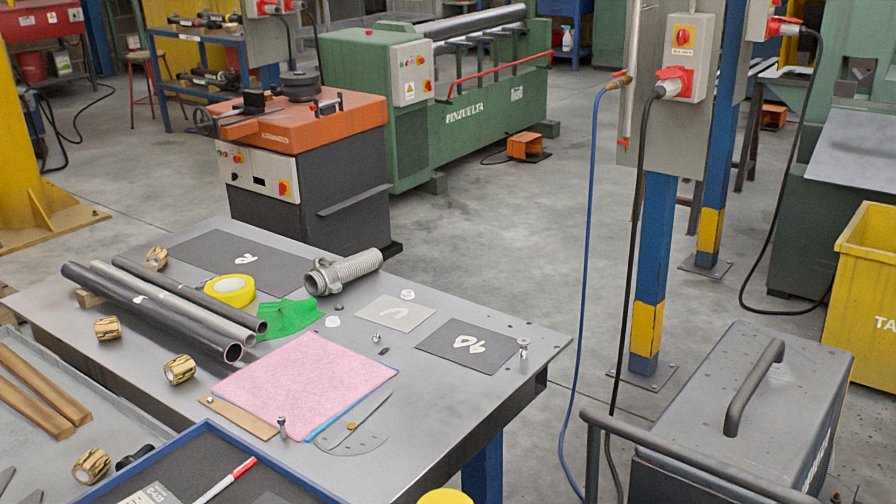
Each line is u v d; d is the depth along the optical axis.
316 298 1.836
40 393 1.570
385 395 1.459
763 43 6.417
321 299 1.831
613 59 7.914
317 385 1.490
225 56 6.799
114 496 1.075
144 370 1.568
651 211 2.624
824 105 3.209
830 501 1.636
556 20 8.741
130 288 1.831
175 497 1.069
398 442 1.339
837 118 3.156
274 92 3.535
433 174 4.792
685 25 2.226
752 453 1.246
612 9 7.726
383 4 10.129
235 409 1.432
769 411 1.346
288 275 1.949
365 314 1.755
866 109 3.118
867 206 2.899
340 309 1.778
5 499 1.314
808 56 3.237
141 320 1.759
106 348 1.650
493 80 5.309
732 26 3.233
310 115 3.355
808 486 1.377
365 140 3.627
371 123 3.603
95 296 1.832
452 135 4.969
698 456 1.040
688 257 3.849
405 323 1.713
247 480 1.098
